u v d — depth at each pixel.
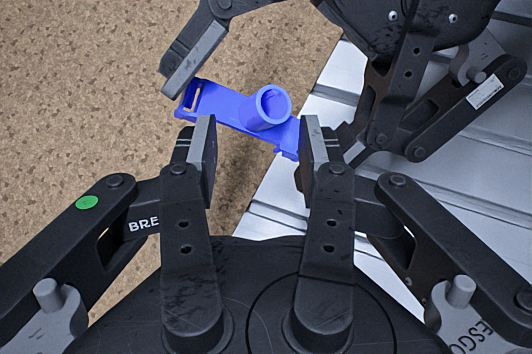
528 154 0.294
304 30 0.323
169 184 0.125
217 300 0.082
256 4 0.146
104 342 0.083
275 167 0.295
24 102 0.326
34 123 0.320
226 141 0.301
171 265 0.092
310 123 0.159
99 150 0.308
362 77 0.309
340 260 0.094
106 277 0.120
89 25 0.342
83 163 0.306
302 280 0.086
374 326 0.087
